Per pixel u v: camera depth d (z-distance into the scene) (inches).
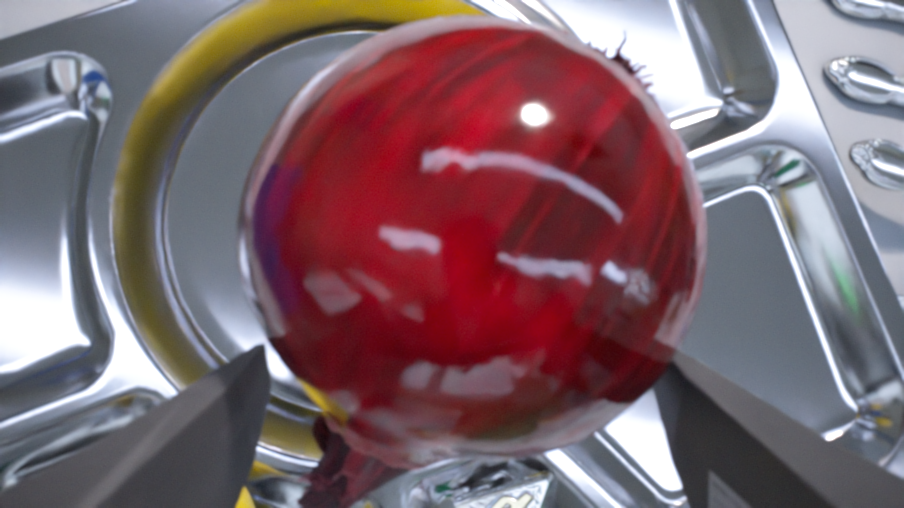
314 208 3.39
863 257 10.88
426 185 3.19
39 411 9.41
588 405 3.66
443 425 3.56
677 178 3.68
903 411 10.80
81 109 10.48
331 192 3.35
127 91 9.88
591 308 3.32
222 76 10.65
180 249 10.54
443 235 3.15
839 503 2.95
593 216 3.26
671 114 11.57
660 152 3.60
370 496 9.80
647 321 3.57
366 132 3.37
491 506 10.32
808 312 11.48
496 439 3.70
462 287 3.16
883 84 12.09
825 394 11.40
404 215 3.19
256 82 10.87
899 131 12.34
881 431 10.95
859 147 11.08
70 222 10.38
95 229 9.68
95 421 9.68
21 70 9.82
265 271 3.69
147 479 3.35
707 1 11.44
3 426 9.35
